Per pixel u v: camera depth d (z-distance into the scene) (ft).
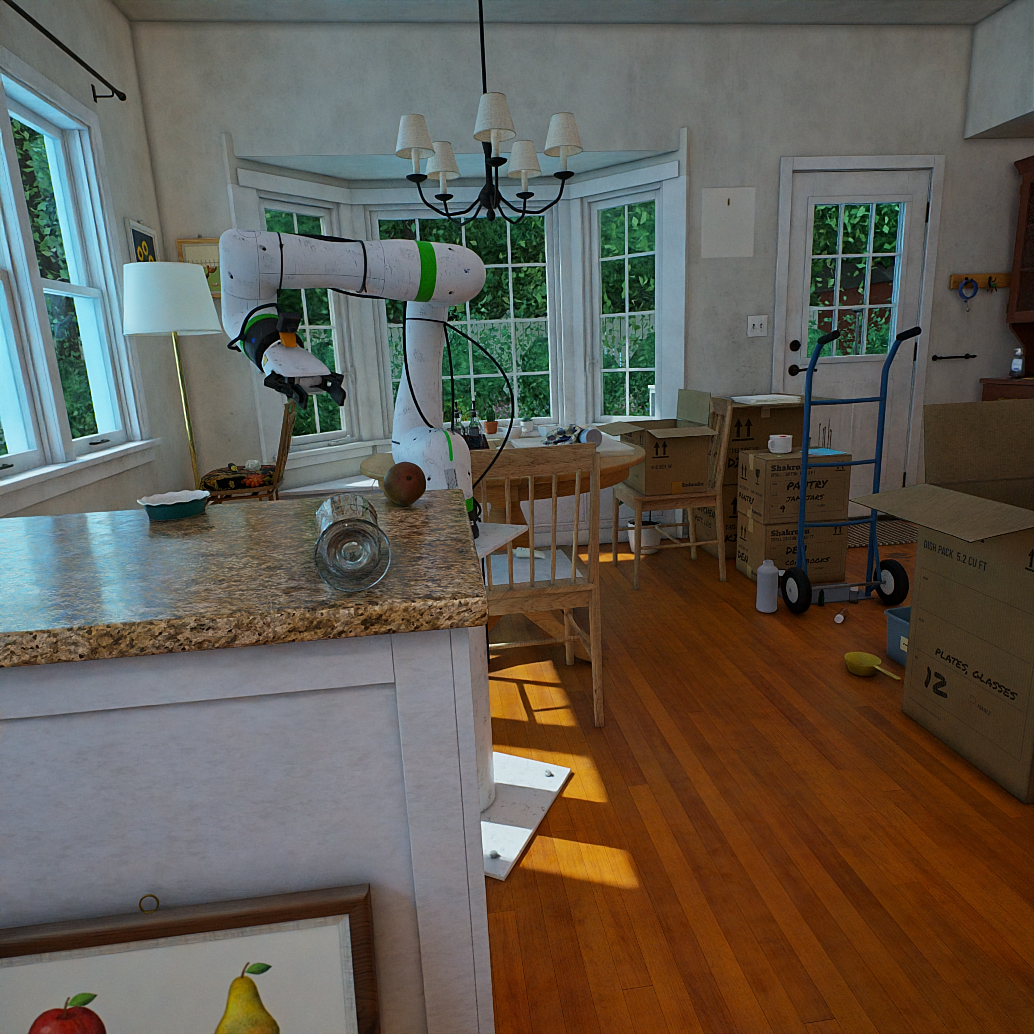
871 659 7.895
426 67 11.299
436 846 2.488
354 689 2.343
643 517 13.490
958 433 6.428
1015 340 13.588
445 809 2.458
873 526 9.735
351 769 2.409
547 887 4.888
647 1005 3.977
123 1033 2.377
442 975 2.617
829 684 7.574
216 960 2.403
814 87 12.082
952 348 13.471
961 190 12.795
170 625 2.121
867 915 4.526
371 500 3.793
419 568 2.529
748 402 11.065
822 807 5.590
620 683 7.815
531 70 11.493
